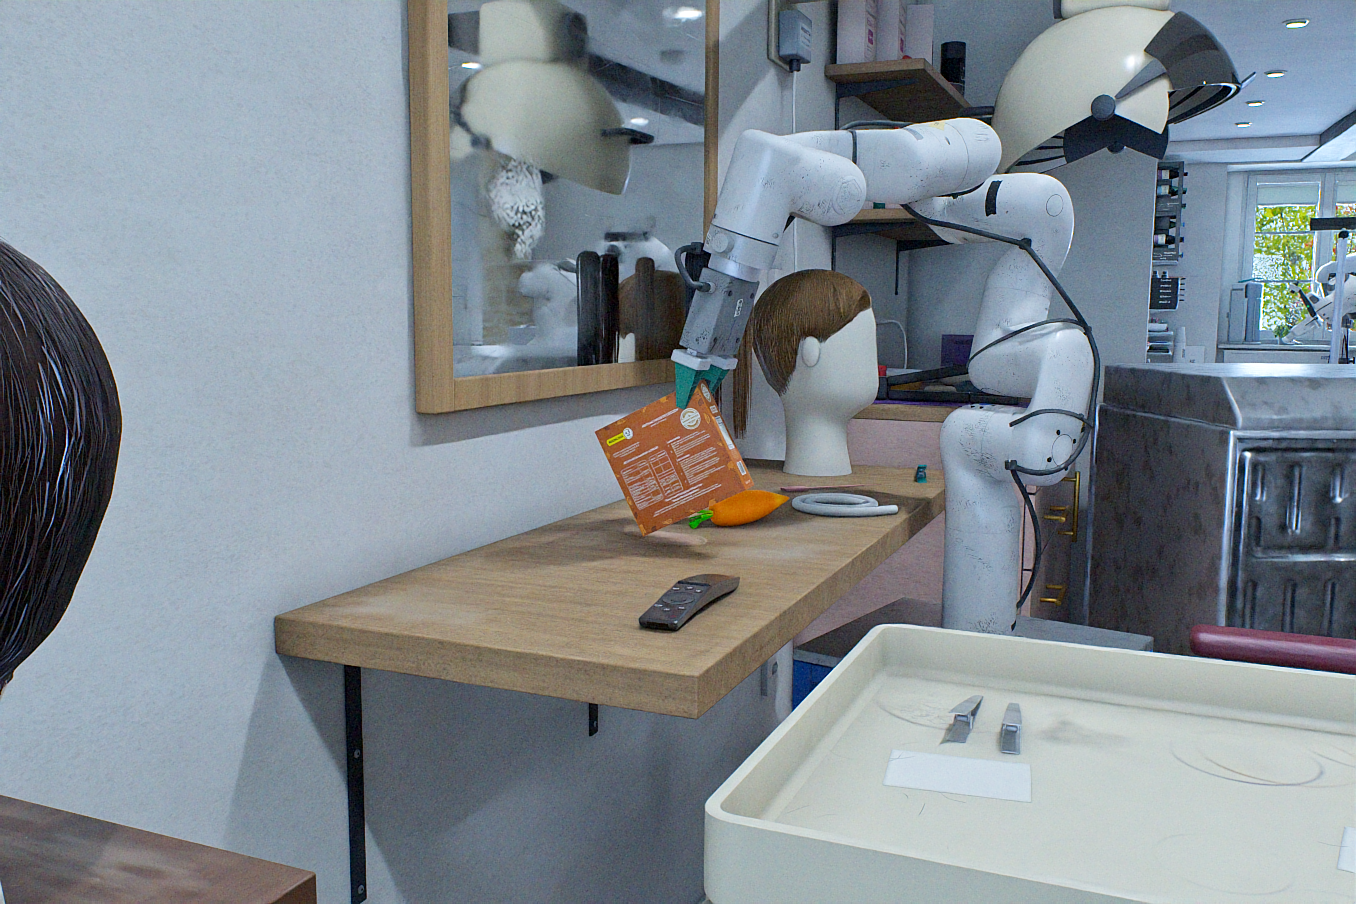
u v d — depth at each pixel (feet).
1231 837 1.918
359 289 3.574
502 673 3.020
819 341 6.026
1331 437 6.865
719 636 3.131
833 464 6.194
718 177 6.273
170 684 2.973
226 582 3.132
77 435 1.503
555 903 4.994
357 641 3.197
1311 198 26.946
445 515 4.069
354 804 3.670
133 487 2.833
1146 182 9.950
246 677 3.221
